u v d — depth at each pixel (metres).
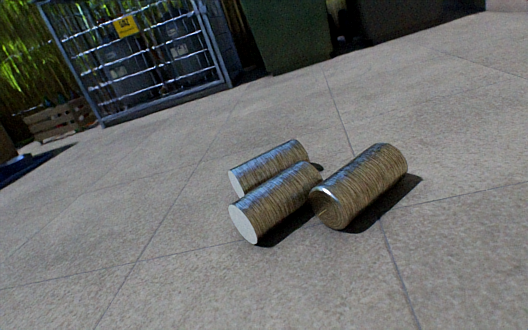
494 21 1.323
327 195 0.443
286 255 0.457
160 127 1.568
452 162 0.531
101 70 2.526
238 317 0.386
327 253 0.435
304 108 1.077
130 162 1.168
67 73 2.560
